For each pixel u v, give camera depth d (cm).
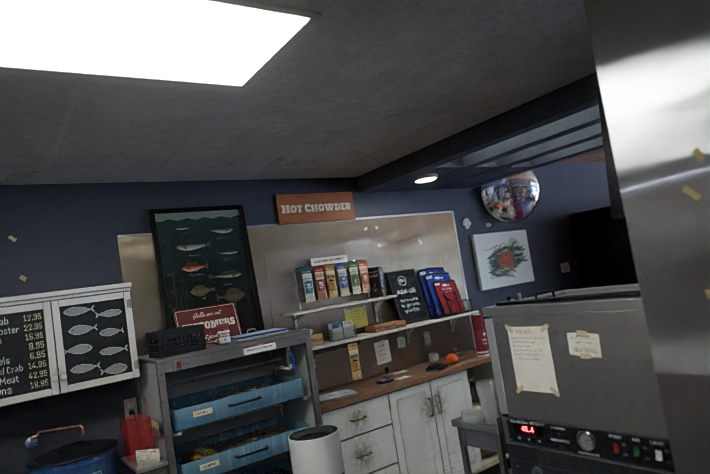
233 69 197.6
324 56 201.3
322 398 358.4
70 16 147.8
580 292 267.2
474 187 510.6
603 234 562.0
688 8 150.6
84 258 321.9
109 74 186.2
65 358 281.5
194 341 317.9
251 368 366.4
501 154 371.6
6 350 268.1
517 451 234.2
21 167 278.1
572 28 211.0
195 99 223.5
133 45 168.9
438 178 429.3
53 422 300.9
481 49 217.7
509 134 315.7
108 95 206.2
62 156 270.7
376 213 446.7
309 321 397.5
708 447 155.6
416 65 223.9
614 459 197.0
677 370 160.8
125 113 226.9
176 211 353.8
